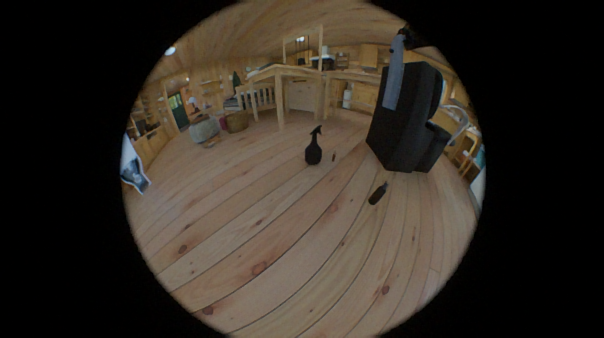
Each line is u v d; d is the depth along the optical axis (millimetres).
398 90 412
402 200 463
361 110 2367
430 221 320
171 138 1821
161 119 1242
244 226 384
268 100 1683
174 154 925
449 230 214
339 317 124
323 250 327
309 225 405
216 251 277
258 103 1542
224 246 302
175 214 338
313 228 395
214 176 601
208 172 631
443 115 826
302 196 521
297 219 425
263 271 260
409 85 307
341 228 390
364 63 1610
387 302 120
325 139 991
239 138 1053
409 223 353
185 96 2527
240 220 402
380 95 633
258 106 1612
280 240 355
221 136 1166
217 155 804
